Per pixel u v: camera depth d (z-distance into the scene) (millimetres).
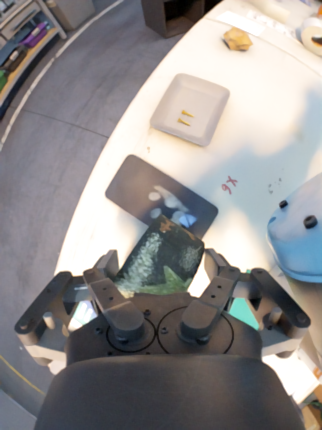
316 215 59
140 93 226
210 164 222
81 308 234
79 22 940
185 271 127
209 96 216
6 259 1052
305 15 186
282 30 201
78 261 235
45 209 1014
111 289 78
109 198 222
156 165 226
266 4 166
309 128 210
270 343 54
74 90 991
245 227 221
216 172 222
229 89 218
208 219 215
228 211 222
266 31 206
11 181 1034
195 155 223
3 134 1042
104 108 979
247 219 220
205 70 219
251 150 218
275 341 54
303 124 211
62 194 1003
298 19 193
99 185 231
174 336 58
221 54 216
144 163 218
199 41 217
